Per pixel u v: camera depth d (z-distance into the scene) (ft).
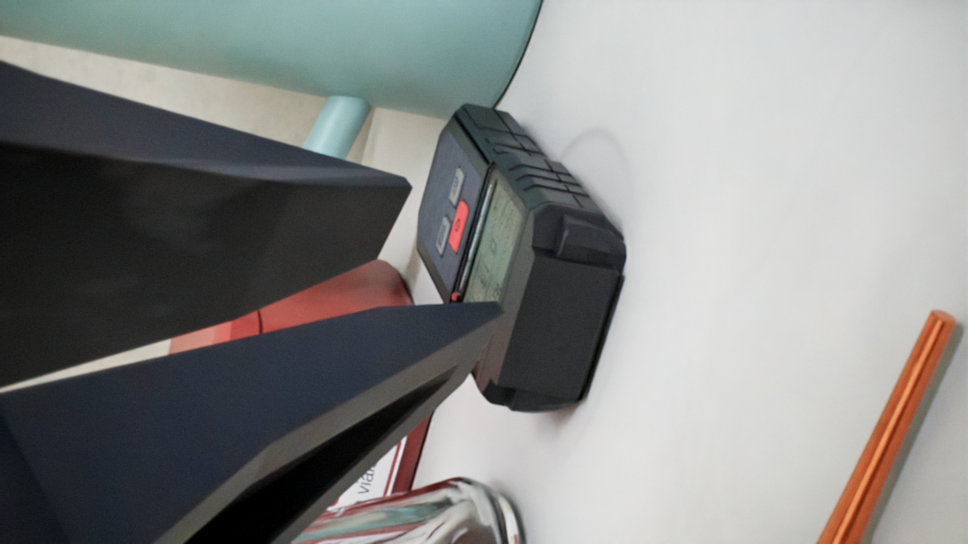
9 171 0.457
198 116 2.495
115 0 1.708
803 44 1.192
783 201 1.177
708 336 1.252
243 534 0.484
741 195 1.243
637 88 1.482
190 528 0.397
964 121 0.980
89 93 0.485
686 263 1.314
